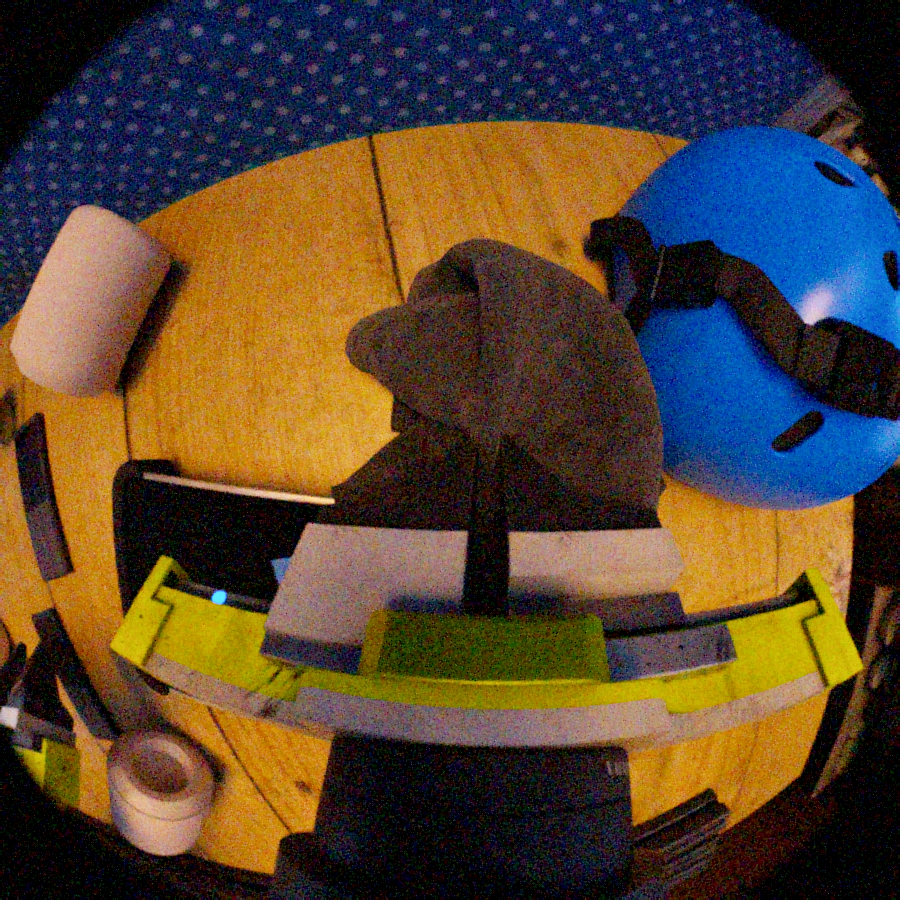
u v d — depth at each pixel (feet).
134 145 0.363
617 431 0.417
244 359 0.584
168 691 0.444
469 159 0.622
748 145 0.291
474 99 0.552
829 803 1.665
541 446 0.479
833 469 0.337
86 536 0.545
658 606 0.214
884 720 1.998
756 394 0.336
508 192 0.624
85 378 0.411
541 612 0.224
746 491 0.458
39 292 0.301
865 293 0.216
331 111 0.508
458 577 0.216
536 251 0.623
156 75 0.249
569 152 0.638
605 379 0.443
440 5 0.302
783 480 0.390
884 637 1.869
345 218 0.602
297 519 0.472
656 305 0.425
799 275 0.262
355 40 0.349
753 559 0.640
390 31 0.345
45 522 0.509
